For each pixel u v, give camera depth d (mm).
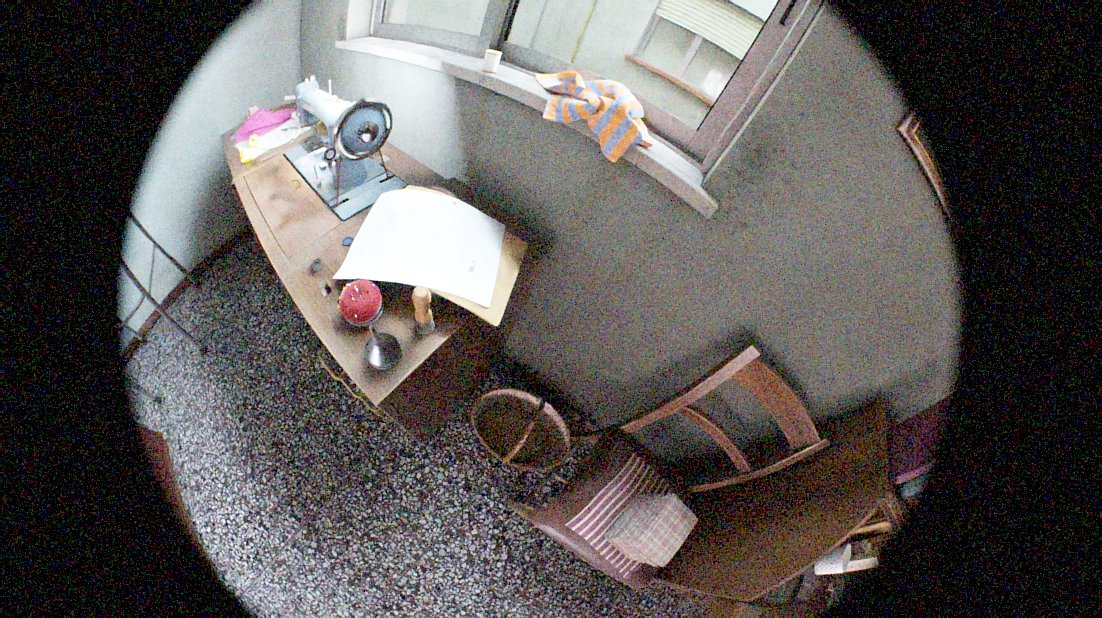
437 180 635
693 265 496
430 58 455
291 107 694
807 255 340
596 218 561
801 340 423
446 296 403
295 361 938
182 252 690
